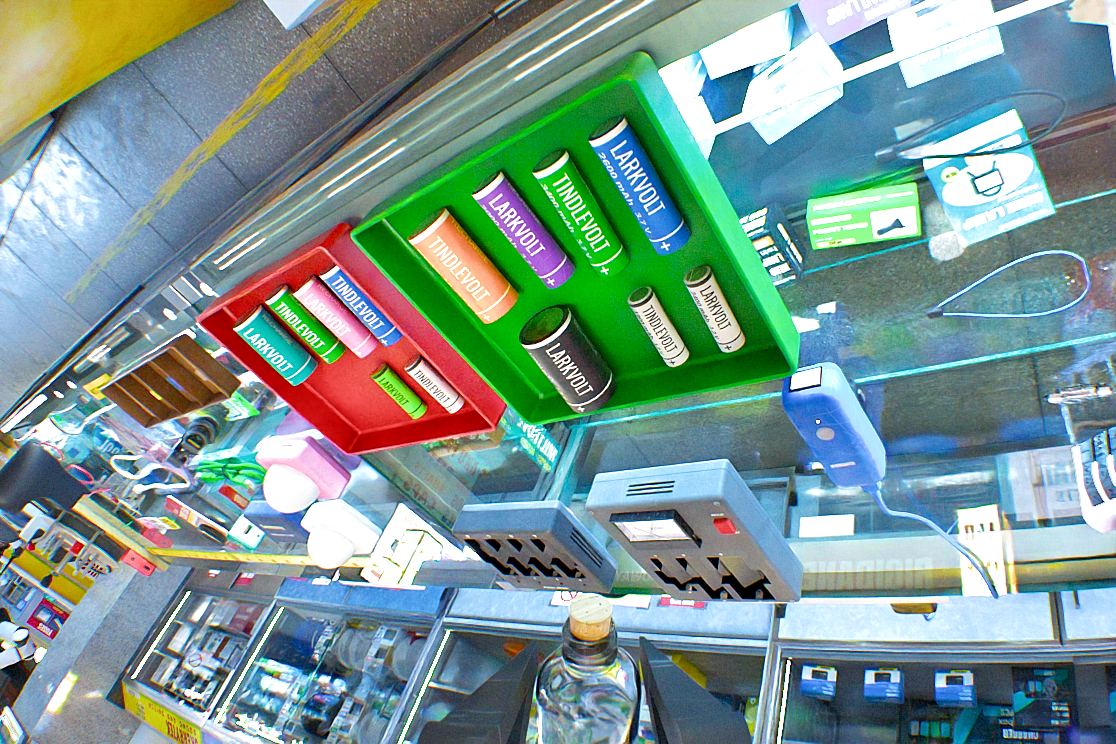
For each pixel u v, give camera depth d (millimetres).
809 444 330
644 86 232
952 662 1276
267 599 3042
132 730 3337
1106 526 286
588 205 287
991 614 1279
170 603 3671
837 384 305
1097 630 1131
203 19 1220
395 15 1258
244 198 1311
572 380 354
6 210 2305
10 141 1633
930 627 1335
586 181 293
